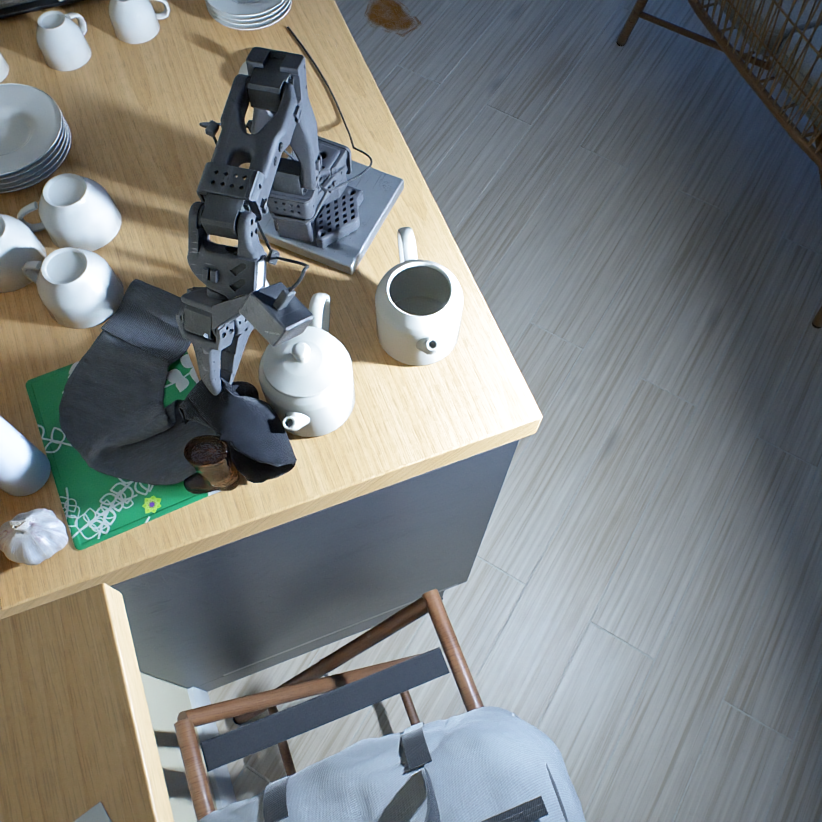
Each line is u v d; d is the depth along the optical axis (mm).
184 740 1058
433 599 1146
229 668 1420
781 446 1811
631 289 1986
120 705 424
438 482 899
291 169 782
